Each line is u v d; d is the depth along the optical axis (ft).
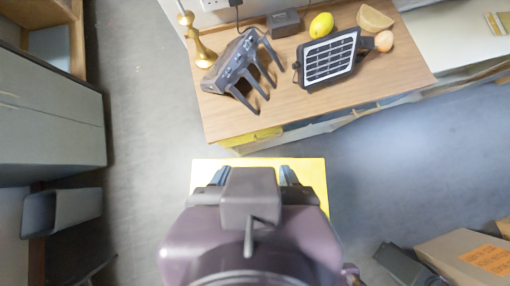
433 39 2.320
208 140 1.602
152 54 4.897
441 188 4.092
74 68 4.202
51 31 4.363
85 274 3.681
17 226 3.530
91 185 4.091
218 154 4.263
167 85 4.681
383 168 4.194
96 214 3.793
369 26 1.812
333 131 4.401
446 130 4.413
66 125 3.280
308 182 1.721
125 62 4.838
